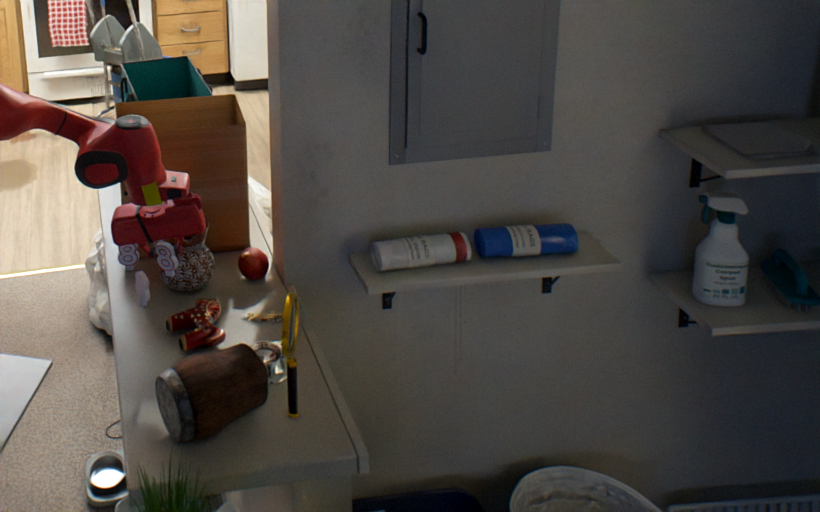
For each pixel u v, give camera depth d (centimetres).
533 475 227.5
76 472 286.3
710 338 231.1
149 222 195.6
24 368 214.3
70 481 283.3
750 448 241.2
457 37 199.8
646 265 223.3
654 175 216.9
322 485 170.5
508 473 234.7
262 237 231.5
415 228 212.8
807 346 234.9
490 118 206.3
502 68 203.3
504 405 229.2
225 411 165.5
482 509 221.6
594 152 213.3
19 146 503.7
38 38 567.7
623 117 211.7
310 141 203.3
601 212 217.9
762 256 226.4
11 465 290.6
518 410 230.1
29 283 380.0
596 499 228.6
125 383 184.1
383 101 202.9
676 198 219.3
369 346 219.9
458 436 230.0
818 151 201.9
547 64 205.2
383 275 203.9
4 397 205.9
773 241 225.6
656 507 219.0
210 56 559.0
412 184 209.6
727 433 239.3
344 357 219.8
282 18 194.4
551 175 213.6
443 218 213.1
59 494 279.2
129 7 451.0
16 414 200.8
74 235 412.9
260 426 171.8
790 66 213.2
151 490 160.9
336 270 213.2
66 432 301.6
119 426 302.6
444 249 204.3
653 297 226.0
